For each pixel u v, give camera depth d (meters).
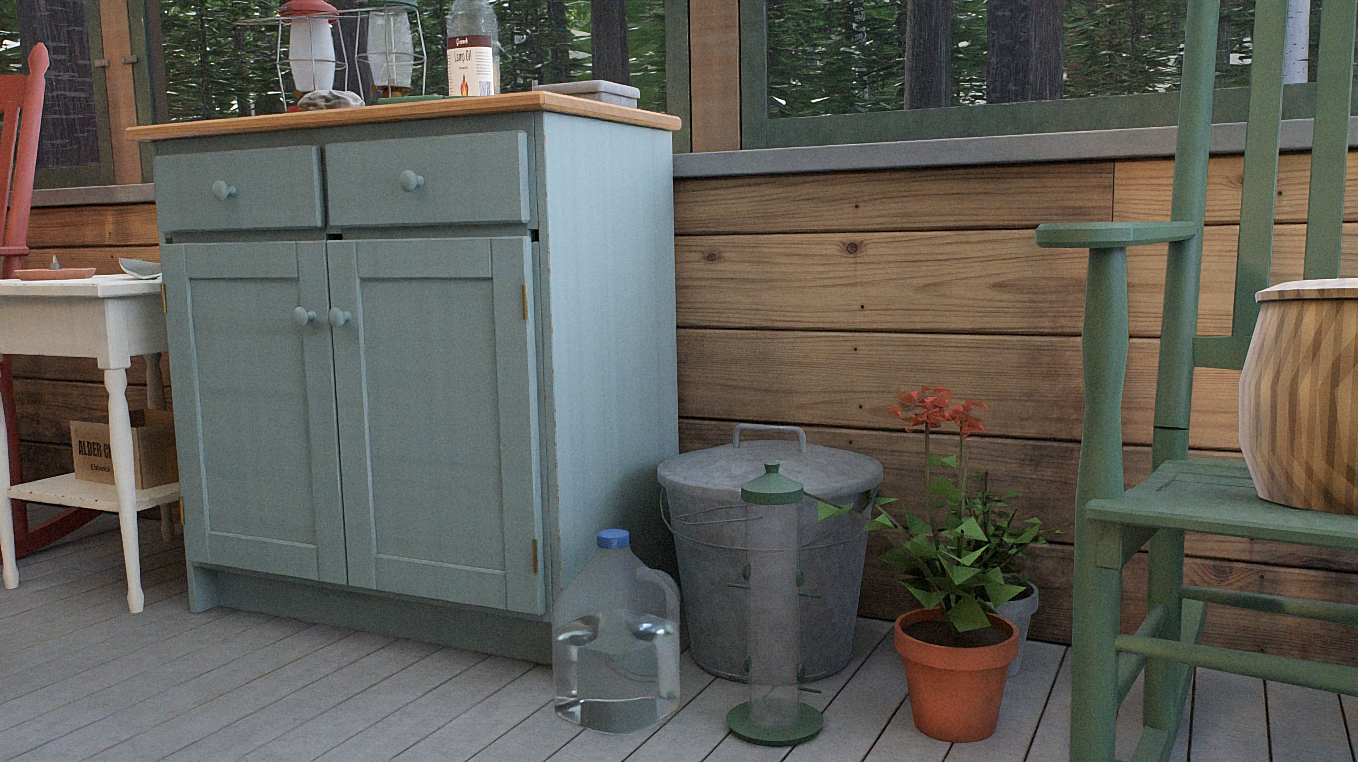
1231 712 1.504
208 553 1.925
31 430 2.831
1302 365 0.989
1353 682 0.888
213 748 1.459
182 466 1.924
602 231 1.692
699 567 1.628
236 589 2.007
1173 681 1.345
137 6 2.475
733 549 1.579
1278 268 1.553
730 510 1.566
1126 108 1.618
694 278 1.953
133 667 1.745
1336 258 1.263
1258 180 1.309
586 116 1.633
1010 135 1.661
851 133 1.802
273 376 1.810
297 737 1.486
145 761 1.427
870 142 1.790
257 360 1.821
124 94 2.528
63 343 1.985
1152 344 1.638
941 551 1.425
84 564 2.315
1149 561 1.345
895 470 1.837
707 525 1.594
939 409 1.460
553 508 1.616
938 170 1.742
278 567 1.853
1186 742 1.420
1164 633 1.337
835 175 1.816
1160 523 0.917
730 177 1.903
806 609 1.599
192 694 1.636
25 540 2.370
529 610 1.634
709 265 1.937
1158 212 1.611
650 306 1.844
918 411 1.807
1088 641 0.987
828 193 1.825
